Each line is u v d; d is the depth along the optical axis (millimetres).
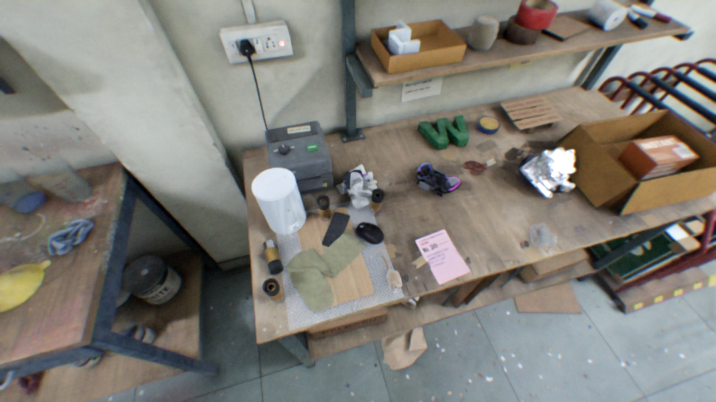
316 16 876
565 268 1494
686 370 1421
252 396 1363
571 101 1345
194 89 944
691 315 1569
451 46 903
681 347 1479
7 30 654
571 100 1349
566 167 941
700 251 1199
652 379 1400
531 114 1240
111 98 822
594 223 969
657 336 1509
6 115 856
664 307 1593
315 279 851
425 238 929
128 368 1240
